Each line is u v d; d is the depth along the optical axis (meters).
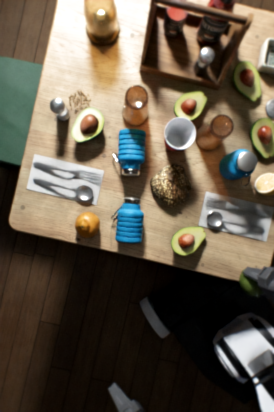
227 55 0.824
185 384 1.661
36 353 1.636
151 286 1.650
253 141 0.865
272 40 0.860
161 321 1.465
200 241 0.875
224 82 0.895
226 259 0.901
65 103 0.883
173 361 1.658
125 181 0.890
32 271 1.630
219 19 0.712
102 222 0.889
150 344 1.653
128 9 0.885
